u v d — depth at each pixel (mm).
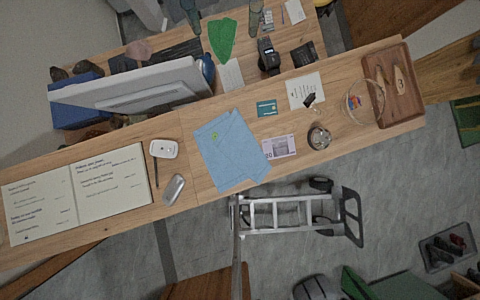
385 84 462
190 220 1488
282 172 457
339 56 472
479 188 1516
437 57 928
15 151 604
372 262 1482
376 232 1493
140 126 460
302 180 1509
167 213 451
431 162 1523
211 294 1223
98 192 440
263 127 462
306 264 1478
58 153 456
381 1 1218
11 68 647
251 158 452
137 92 432
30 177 441
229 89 790
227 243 1481
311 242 1486
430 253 1457
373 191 1509
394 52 467
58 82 697
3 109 596
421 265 1483
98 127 779
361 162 1519
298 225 1261
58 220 436
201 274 1468
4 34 647
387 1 1177
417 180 1515
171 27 1562
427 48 952
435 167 1521
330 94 467
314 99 459
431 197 1510
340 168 1516
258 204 1498
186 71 396
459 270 1483
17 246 444
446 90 921
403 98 461
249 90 466
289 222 1492
